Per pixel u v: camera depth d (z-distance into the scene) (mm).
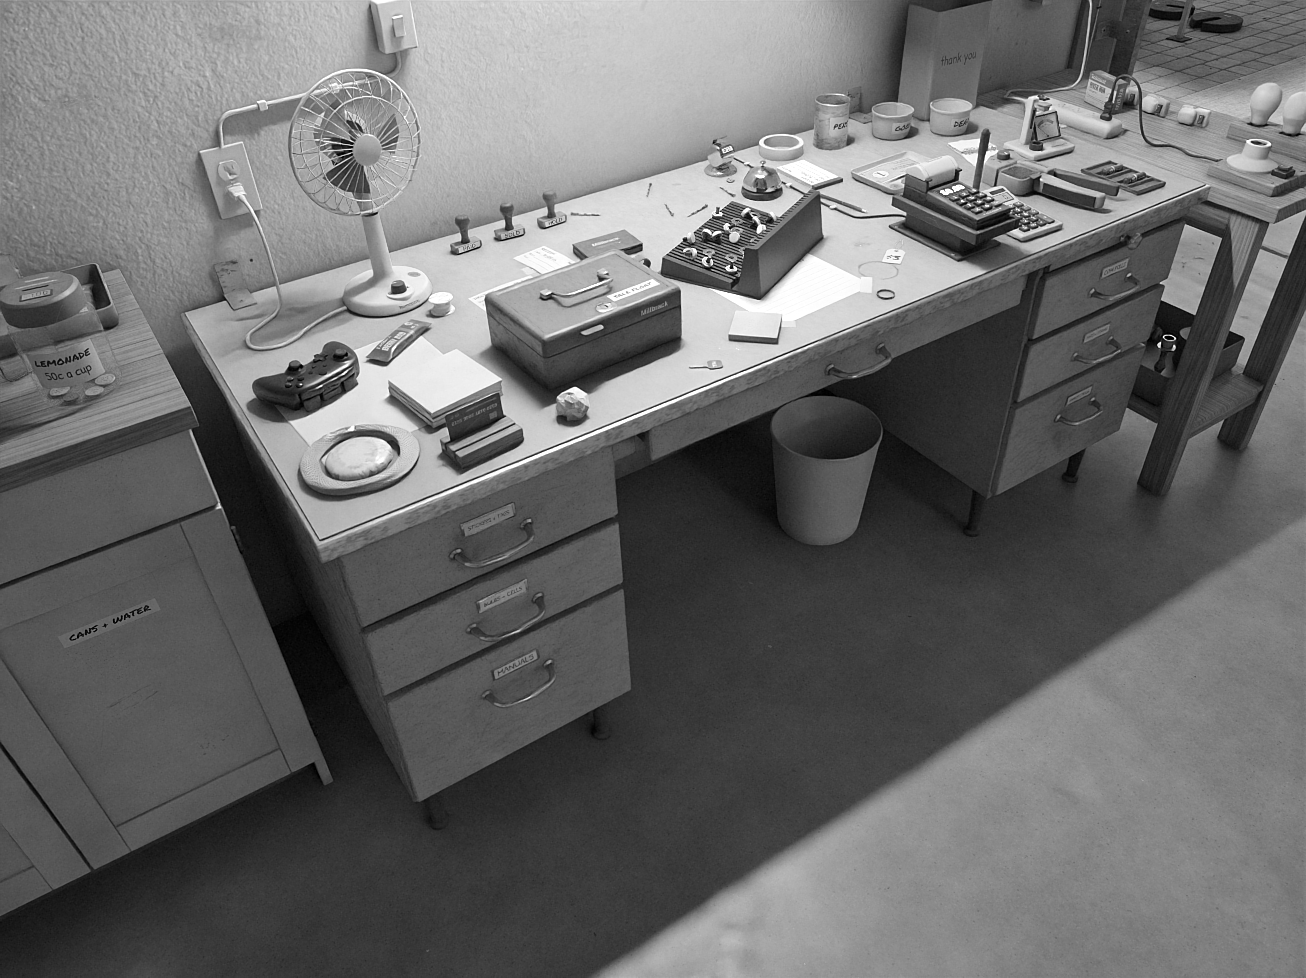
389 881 1713
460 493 1322
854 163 2105
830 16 2152
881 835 1746
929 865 1700
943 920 1625
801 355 1554
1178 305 3096
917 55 2224
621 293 1523
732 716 1954
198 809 1698
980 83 2512
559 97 1904
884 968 1570
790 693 1992
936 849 1722
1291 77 4645
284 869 1737
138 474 1330
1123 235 1901
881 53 2284
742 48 2071
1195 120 2244
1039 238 1809
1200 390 2216
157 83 1527
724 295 1688
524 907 1668
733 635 2116
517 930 1638
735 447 2620
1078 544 2291
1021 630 2098
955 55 2216
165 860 1758
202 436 1865
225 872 1737
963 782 1822
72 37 1439
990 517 2373
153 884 1724
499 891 1691
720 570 2268
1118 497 2412
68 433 1269
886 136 2189
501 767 1882
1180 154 2130
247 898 1698
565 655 1643
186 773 1650
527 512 1427
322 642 2142
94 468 1293
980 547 2295
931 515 2386
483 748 1653
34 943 1651
